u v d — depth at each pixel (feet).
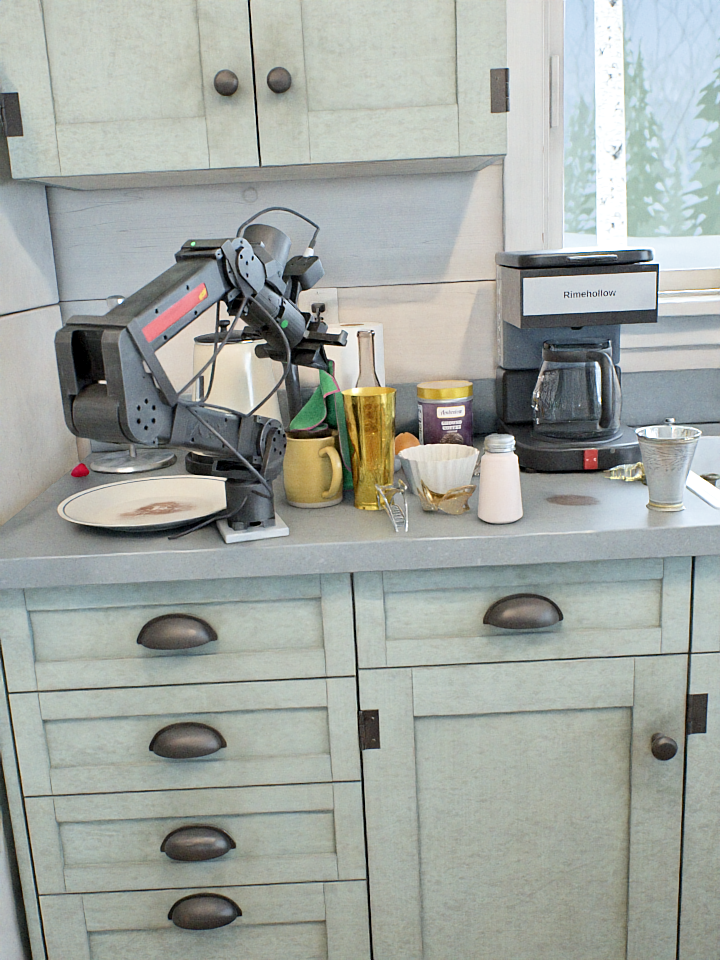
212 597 4.010
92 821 4.293
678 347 5.745
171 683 4.104
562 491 4.431
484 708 4.147
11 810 4.246
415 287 5.649
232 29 4.320
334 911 4.390
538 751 4.229
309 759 4.199
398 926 4.412
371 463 4.214
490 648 4.079
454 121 4.425
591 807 4.300
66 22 4.330
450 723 4.191
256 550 3.840
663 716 4.164
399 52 4.374
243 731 4.191
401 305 5.674
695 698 4.140
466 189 5.513
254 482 3.929
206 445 3.579
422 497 4.191
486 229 5.568
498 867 4.371
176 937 4.446
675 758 4.214
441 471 4.362
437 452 4.687
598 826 4.324
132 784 4.221
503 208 5.518
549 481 4.619
